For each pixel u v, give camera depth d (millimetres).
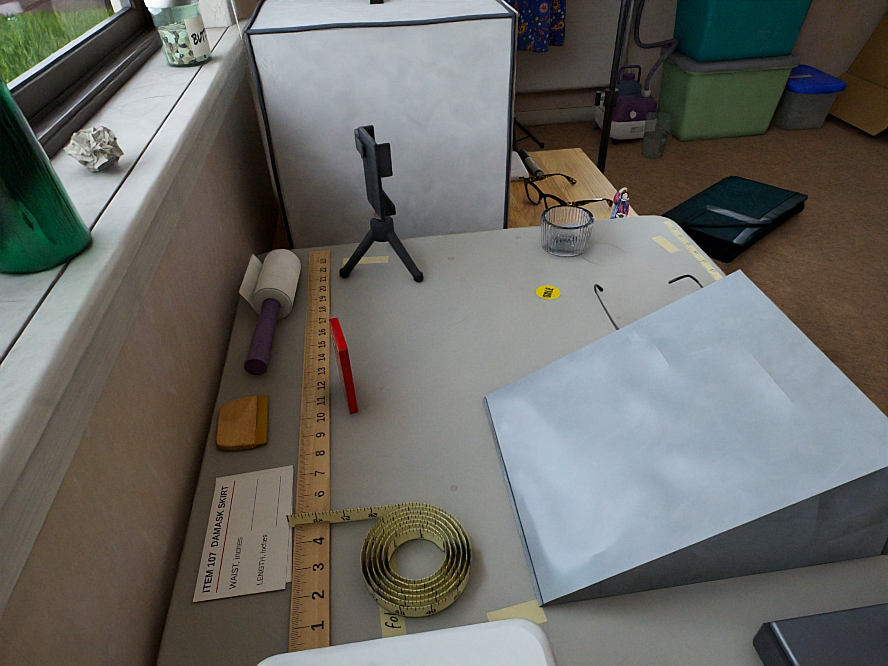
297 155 934
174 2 774
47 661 351
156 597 507
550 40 2680
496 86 909
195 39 812
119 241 441
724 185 2523
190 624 476
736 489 457
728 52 2889
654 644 453
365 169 808
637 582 474
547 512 525
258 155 1196
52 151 580
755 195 2442
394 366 713
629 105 3023
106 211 480
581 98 3376
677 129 3155
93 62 779
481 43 868
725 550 461
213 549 526
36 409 311
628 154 3051
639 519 478
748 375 515
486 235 955
